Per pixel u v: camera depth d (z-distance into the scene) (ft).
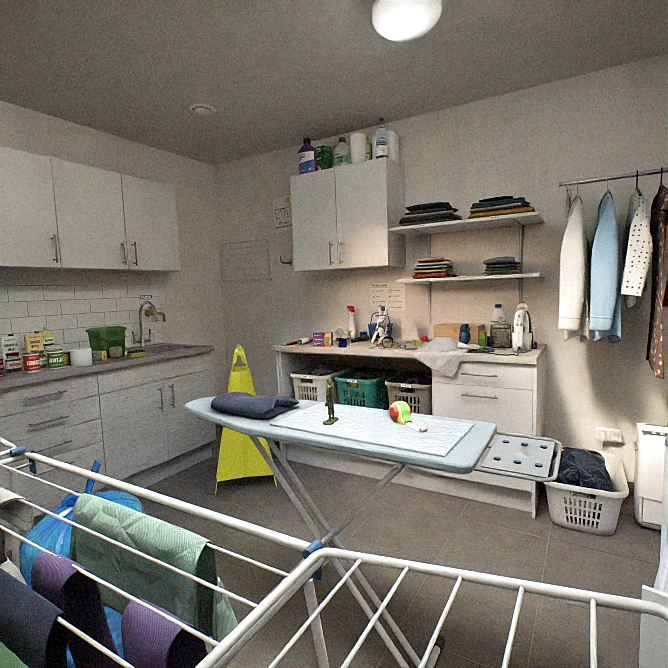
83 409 8.190
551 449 3.885
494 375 7.743
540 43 7.175
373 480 9.566
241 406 4.958
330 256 10.161
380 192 9.500
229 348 13.850
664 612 1.354
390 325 10.545
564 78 8.435
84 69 7.496
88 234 9.112
